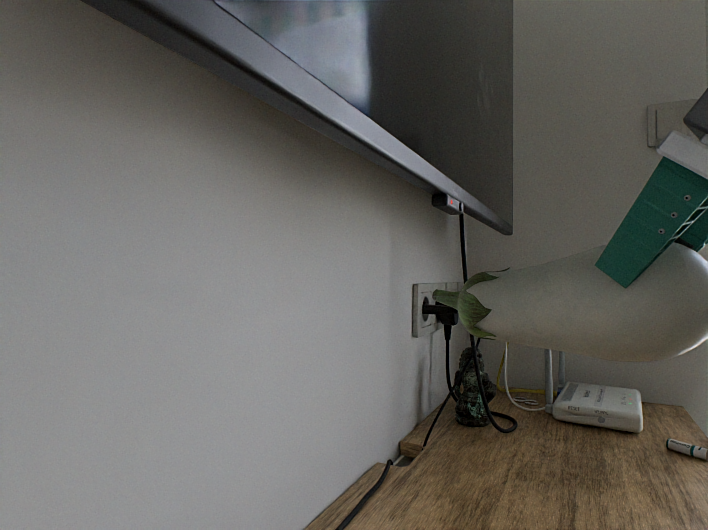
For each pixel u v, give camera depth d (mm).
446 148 424
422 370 739
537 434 673
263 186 366
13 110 203
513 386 980
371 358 557
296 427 409
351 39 247
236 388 337
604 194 913
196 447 302
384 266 594
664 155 219
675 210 223
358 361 524
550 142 961
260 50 177
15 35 204
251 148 353
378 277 576
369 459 552
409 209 681
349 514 433
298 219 412
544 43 972
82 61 232
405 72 324
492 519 436
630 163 895
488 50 622
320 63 217
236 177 337
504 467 556
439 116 403
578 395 775
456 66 459
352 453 510
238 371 339
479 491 493
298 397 412
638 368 879
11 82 202
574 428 701
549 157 961
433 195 428
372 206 559
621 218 899
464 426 705
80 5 230
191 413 298
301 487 416
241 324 342
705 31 845
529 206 977
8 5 201
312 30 211
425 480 518
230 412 331
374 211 565
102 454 242
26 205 208
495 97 674
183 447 292
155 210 273
